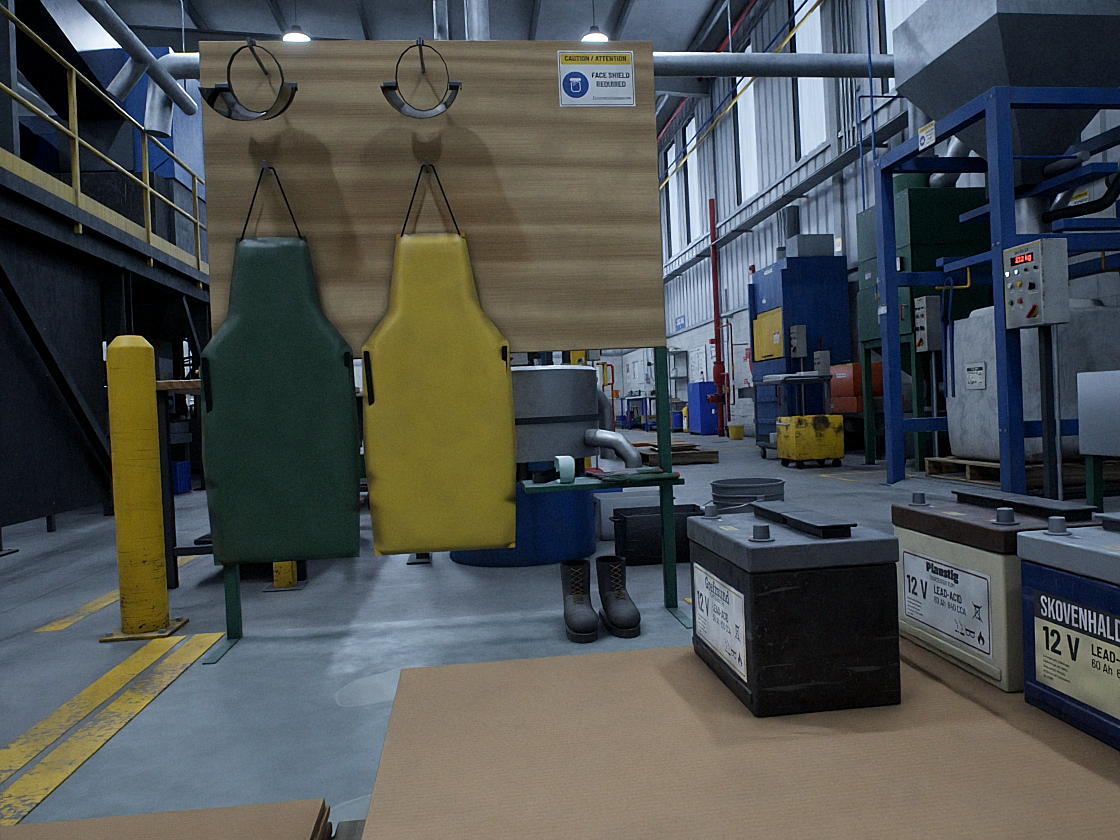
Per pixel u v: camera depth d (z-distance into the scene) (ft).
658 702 3.168
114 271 22.050
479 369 8.949
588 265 9.215
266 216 8.826
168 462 11.697
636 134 9.259
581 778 2.546
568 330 9.198
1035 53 16.953
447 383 8.915
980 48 17.332
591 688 3.361
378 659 7.885
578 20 49.898
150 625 9.138
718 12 46.909
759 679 2.959
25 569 13.870
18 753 5.906
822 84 38.725
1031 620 2.924
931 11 18.684
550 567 12.096
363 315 8.950
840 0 35.377
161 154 30.919
